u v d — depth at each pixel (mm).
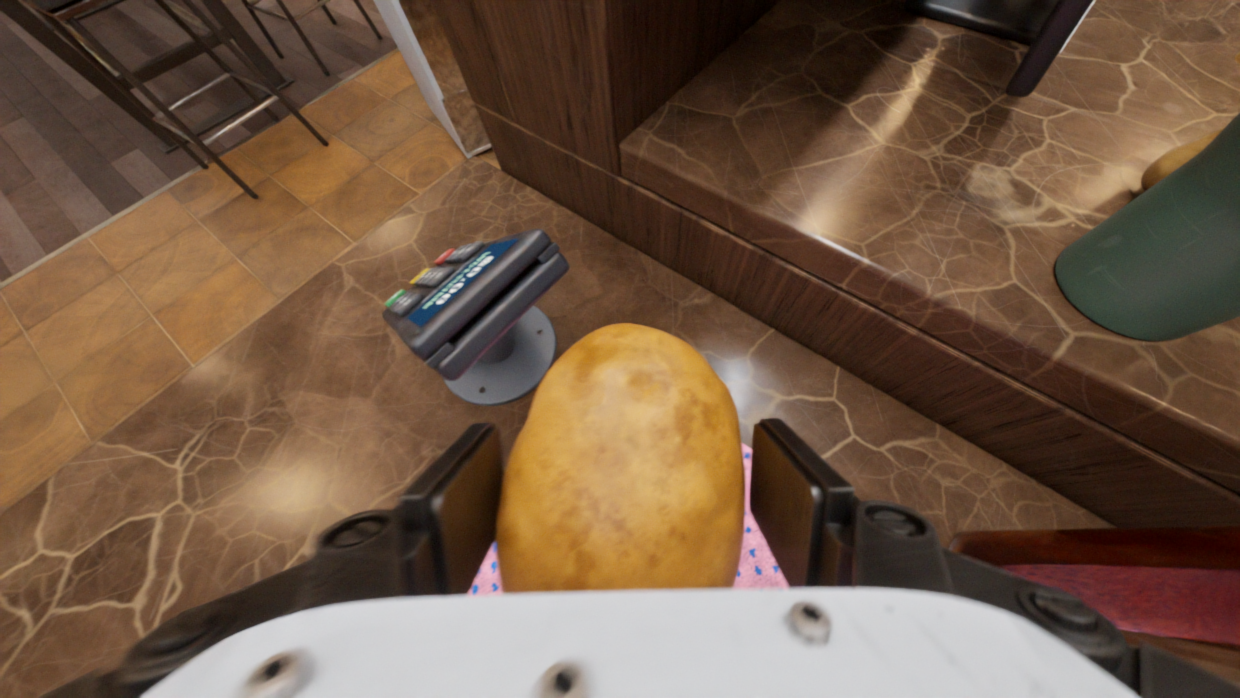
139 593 260
